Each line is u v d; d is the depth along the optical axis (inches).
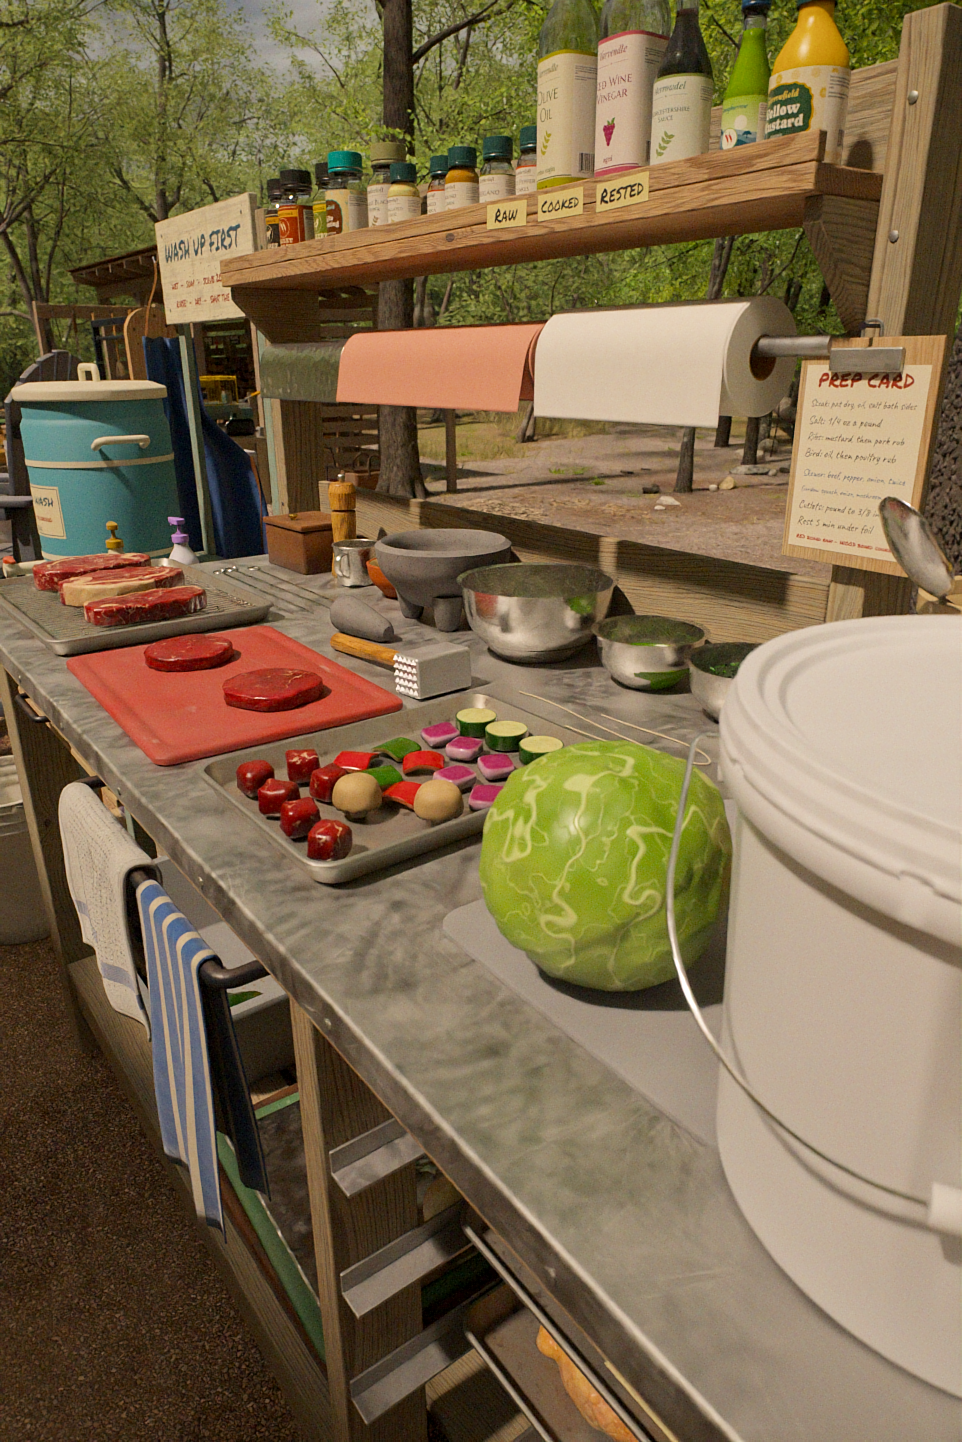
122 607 51.56
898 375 31.41
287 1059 58.80
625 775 20.79
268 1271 44.68
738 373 35.00
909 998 12.03
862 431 32.88
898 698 15.63
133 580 56.33
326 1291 33.11
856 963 12.57
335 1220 31.27
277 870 28.38
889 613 36.40
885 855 11.34
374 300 378.00
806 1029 13.77
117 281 474.70
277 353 64.82
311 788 32.38
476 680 44.93
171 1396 48.68
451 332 48.79
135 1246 56.95
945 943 11.42
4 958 84.59
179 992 31.27
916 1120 12.54
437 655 42.14
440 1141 19.12
